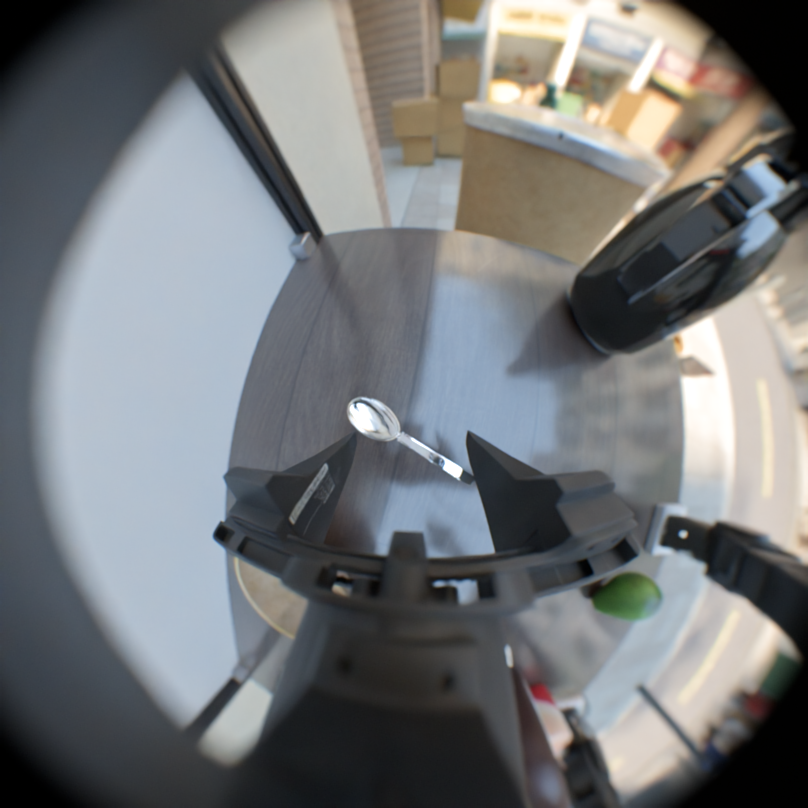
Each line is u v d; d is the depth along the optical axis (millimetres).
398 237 252
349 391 226
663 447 99
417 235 245
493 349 195
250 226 177
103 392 75
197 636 127
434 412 201
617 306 93
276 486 58
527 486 51
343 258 267
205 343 186
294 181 169
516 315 193
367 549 192
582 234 204
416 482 194
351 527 200
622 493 118
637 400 127
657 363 115
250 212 164
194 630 127
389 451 205
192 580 158
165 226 82
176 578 133
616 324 103
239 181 122
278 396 249
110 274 56
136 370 106
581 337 165
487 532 165
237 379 256
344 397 226
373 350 227
